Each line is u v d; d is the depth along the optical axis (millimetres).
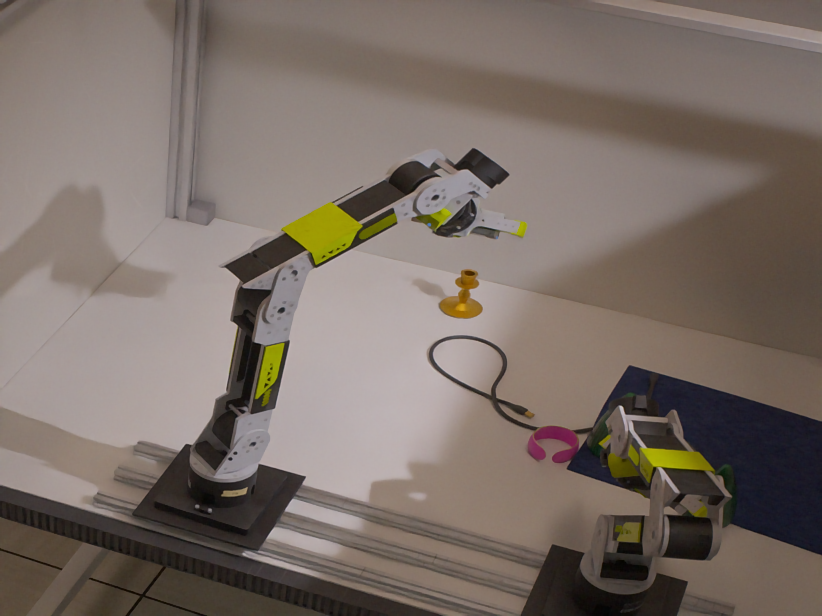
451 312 2658
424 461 2360
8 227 2274
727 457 2381
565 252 2640
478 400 2480
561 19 2346
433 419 2440
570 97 2432
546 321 2654
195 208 2842
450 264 2752
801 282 2505
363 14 2469
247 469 2179
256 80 2635
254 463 2189
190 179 2805
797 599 2153
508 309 2679
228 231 2848
